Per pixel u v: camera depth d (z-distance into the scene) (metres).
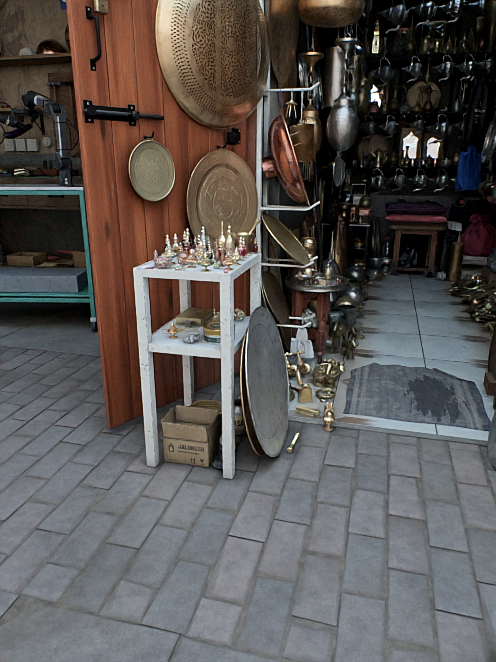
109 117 1.601
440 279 4.365
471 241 4.330
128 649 1.049
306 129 2.133
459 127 4.352
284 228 2.411
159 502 1.504
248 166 2.148
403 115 4.444
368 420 1.983
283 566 1.267
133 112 1.609
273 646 1.057
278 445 1.765
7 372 2.442
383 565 1.272
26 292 3.026
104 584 1.211
